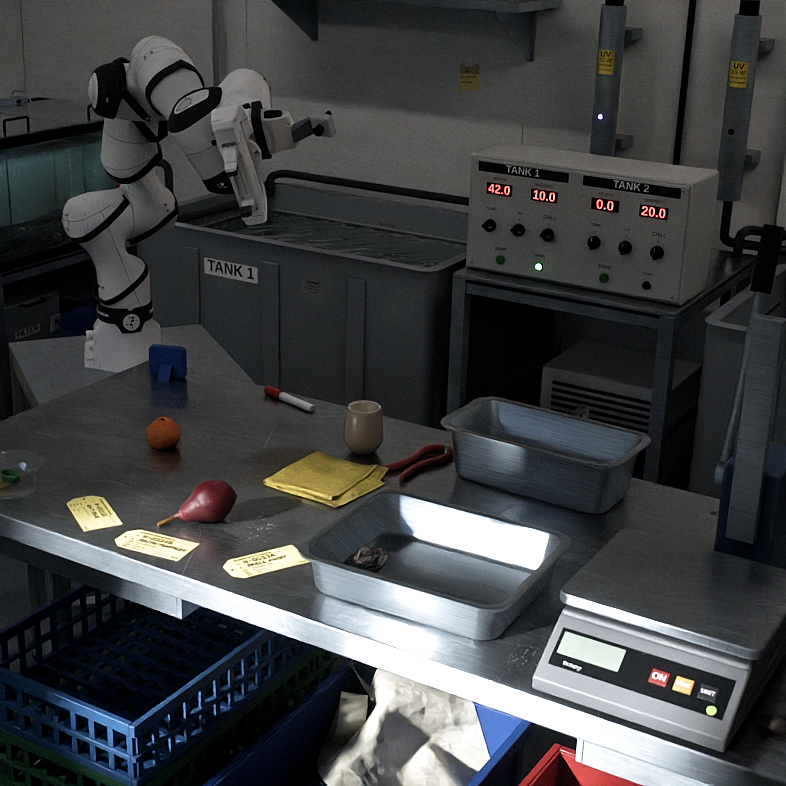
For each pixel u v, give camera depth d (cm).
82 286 557.8
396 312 380.7
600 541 207.0
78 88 527.6
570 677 164.0
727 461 187.2
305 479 224.1
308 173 470.0
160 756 227.5
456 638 179.1
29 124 465.7
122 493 218.3
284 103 479.8
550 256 355.7
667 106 408.4
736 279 380.6
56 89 533.7
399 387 387.7
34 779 258.0
